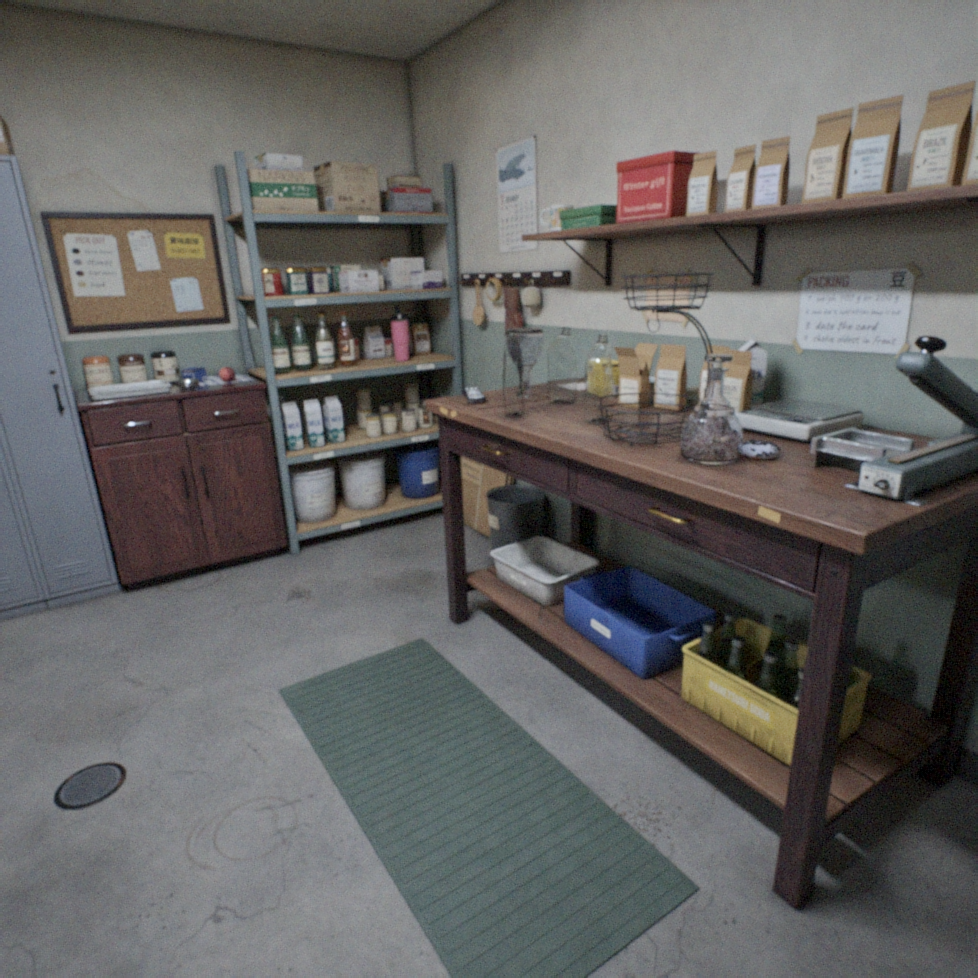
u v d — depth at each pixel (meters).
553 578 2.540
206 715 2.111
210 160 3.064
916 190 1.304
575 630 2.171
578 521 2.822
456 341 3.497
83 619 2.747
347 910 1.445
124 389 2.932
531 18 2.580
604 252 2.496
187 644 2.529
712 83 1.973
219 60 2.982
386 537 3.495
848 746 1.614
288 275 3.020
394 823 1.663
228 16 2.765
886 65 1.575
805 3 1.703
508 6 2.680
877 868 1.500
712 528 1.394
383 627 2.602
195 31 2.907
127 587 3.023
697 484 1.364
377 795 1.755
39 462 2.684
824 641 1.218
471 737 1.961
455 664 2.339
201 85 2.970
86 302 2.933
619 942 1.352
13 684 2.313
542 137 2.664
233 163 3.118
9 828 1.696
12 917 1.456
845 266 1.749
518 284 2.962
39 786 1.836
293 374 3.113
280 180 2.882
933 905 1.410
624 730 1.976
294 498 3.375
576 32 2.395
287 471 3.182
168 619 2.723
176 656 2.451
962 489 1.271
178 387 2.978
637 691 1.851
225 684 2.270
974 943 1.329
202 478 2.968
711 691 1.711
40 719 2.120
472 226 3.226
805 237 1.826
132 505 2.836
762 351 1.871
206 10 2.696
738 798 1.710
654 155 1.888
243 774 1.854
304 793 1.777
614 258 2.459
